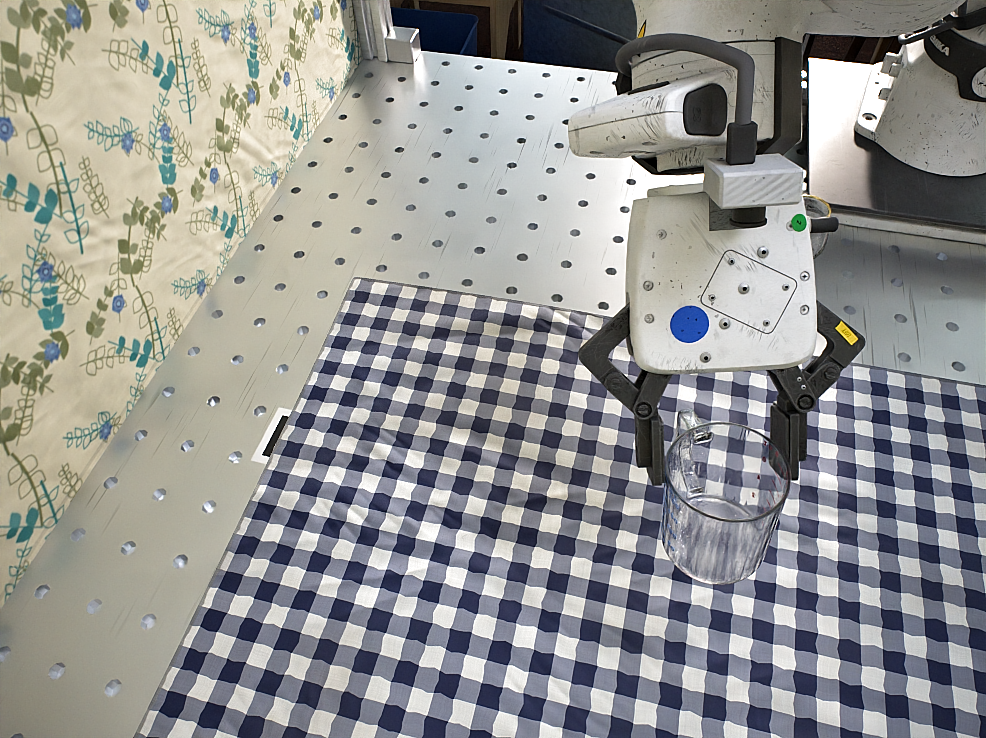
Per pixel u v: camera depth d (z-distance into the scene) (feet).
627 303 1.403
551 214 2.836
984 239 2.641
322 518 2.088
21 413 1.906
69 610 1.950
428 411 2.298
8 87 1.691
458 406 2.305
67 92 1.859
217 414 2.318
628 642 1.854
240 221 2.760
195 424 2.298
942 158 2.640
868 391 2.292
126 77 2.050
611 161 3.020
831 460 2.149
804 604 1.898
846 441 2.186
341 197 2.935
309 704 1.789
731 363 1.316
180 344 2.498
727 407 2.272
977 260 2.620
